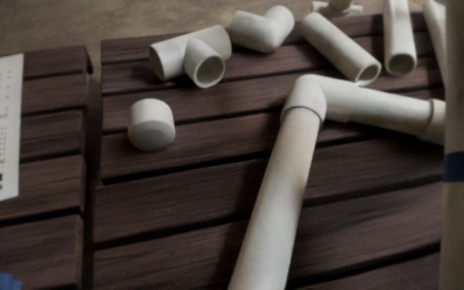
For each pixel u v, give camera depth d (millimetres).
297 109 380
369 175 376
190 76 458
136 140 367
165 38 554
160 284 290
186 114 434
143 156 384
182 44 457
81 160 379
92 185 464
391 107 391
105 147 392
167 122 365
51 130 408
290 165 323
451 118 214
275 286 252
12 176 359
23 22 756
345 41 486
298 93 395
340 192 360
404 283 296
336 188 362
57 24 751
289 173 317
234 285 254
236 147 398
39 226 322
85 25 750
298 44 567
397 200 354
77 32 729
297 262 306
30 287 283
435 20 560
